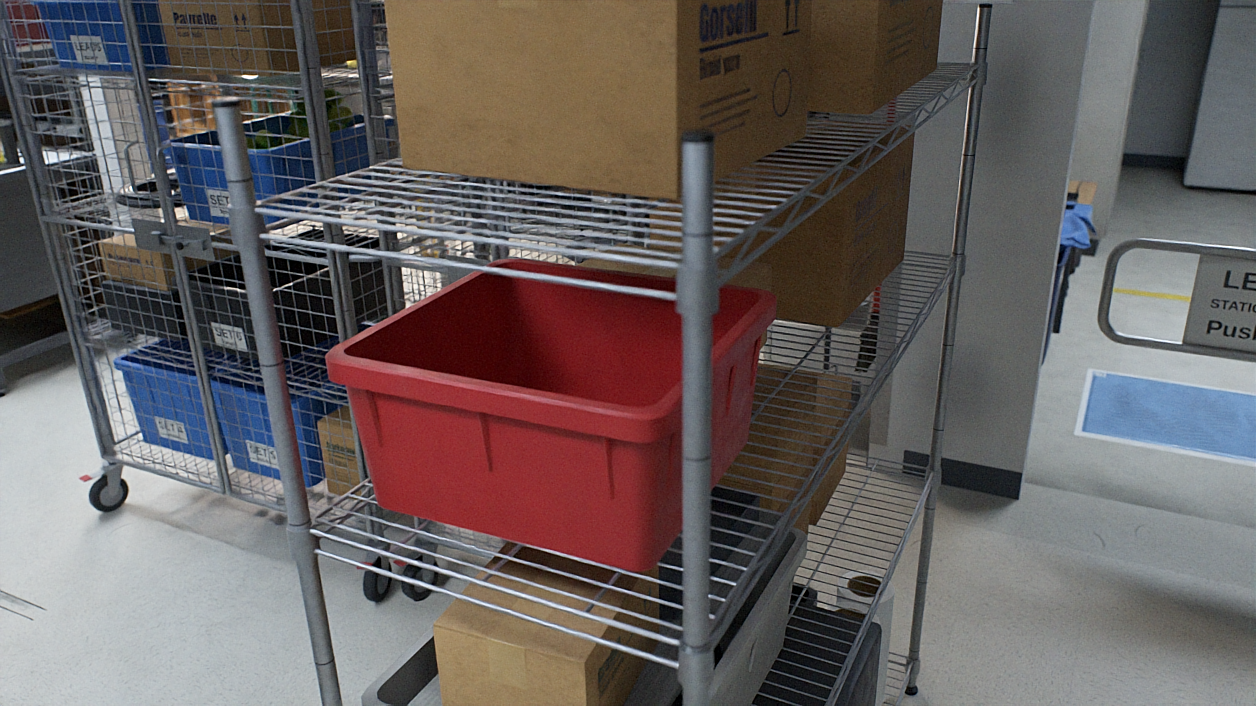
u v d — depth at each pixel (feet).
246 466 10.302
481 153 3.619
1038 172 9.551
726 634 5.693
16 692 8.406
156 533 10.605
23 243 13.956
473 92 3.542
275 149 8.657
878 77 4.679
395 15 3.594
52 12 9.158
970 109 6.333
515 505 3.631
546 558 4.316
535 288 4.680
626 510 3.412
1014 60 9.295
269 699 8.259
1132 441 11.947
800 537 5.368
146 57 9.044
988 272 10.103
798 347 13.618
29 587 9.770
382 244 8.147
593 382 4.701
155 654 8.812
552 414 3.308
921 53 5.514
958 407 10.761
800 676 5.930
